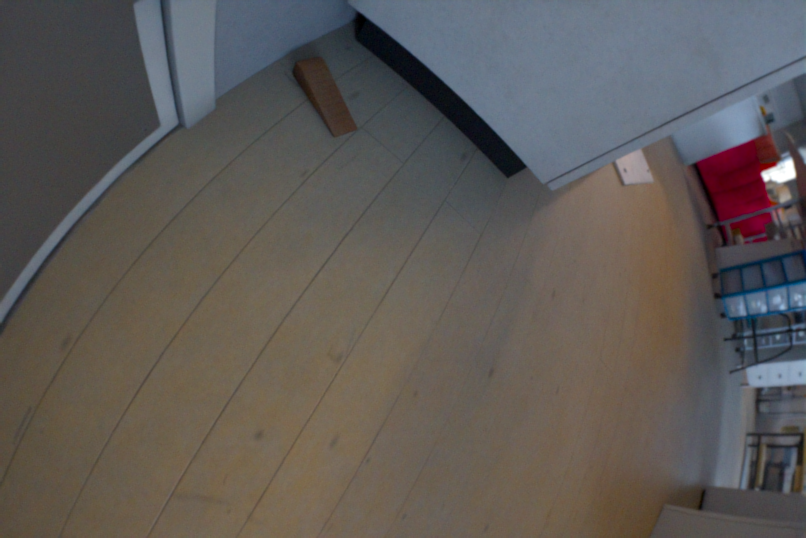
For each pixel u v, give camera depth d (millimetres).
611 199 795
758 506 736
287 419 296
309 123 378
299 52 391
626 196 875
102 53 132
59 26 87
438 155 477
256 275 313
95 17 106
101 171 213
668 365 839
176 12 158
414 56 433
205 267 287
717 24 175
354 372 344
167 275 266
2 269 140
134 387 228
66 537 143
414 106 476
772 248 1506
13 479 130
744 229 2249
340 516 295
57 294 201
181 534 210
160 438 229
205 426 255
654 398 740
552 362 514
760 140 1667
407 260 408
